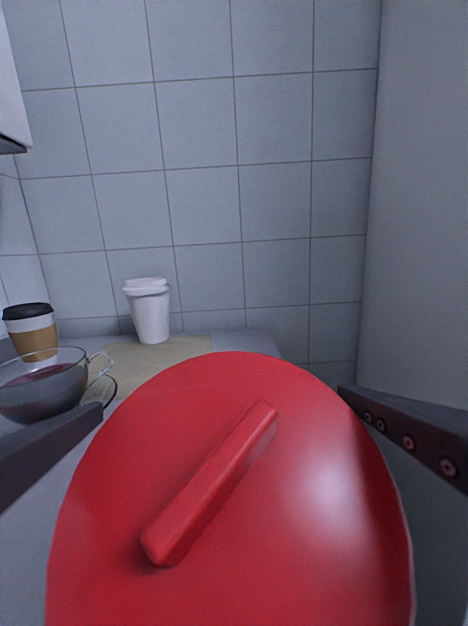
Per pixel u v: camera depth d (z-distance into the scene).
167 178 0.496
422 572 0.408
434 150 0.336
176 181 0.497
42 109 0.463
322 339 0.588
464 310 0.306
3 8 0.424
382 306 0.480
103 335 0.579
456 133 0.302
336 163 0.492
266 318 0.573
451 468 0.051
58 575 0.060
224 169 0.493
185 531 0.053
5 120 0.331
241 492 0.070
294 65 0.450
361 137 0.481
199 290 0.554
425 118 0.348
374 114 0.471
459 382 0.319
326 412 0.085
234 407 0.089
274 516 0.065
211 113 0.468
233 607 0.054
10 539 0.159
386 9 0.414
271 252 0.535
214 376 0.099
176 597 0.056
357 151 0.487
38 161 0.485
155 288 0.447
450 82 0.306
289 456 0.076
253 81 0.455
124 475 0.075
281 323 0.576
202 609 0.054
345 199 0.509
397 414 0.067
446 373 0.339
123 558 0.061
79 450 0.230
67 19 0.429
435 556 0.377
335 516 0.064
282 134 0.478
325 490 0.069
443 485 0.355
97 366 0.402
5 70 0.334
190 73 0.451
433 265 0.350
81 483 0.074
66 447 0.072
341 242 0.531
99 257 0.534
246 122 0.472
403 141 0.395
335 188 0.504
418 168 0.367
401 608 0.053
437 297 0.347
